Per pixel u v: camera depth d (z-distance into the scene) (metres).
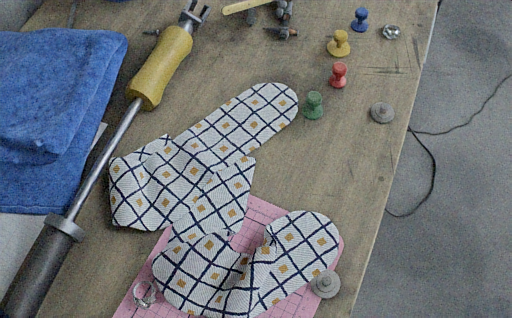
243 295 0.391
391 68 0.556
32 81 0.523
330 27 0.597
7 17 0.620
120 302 0.422
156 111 0.536
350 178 0.480
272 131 0.508
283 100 0.532
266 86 0.544
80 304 0.421
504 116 1.568
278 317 0.407
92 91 0.514
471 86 1.643
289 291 0.416
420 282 1.279
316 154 0.497
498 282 1.260
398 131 0.508
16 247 0.452
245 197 0.466
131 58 0.583
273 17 0.610
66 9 0.646
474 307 1.228
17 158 0.480
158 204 0.465
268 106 0.528
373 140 0.503
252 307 0.399
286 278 0.422
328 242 0.438
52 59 0.541
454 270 1.291
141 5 0.637
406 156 1.498
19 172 0.483
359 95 0.536
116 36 0.556
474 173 1.454
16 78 0.520
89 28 0.619
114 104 0.544
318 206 0.466
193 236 0.445
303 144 0.504
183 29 0.549
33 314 0.393
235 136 0.508
